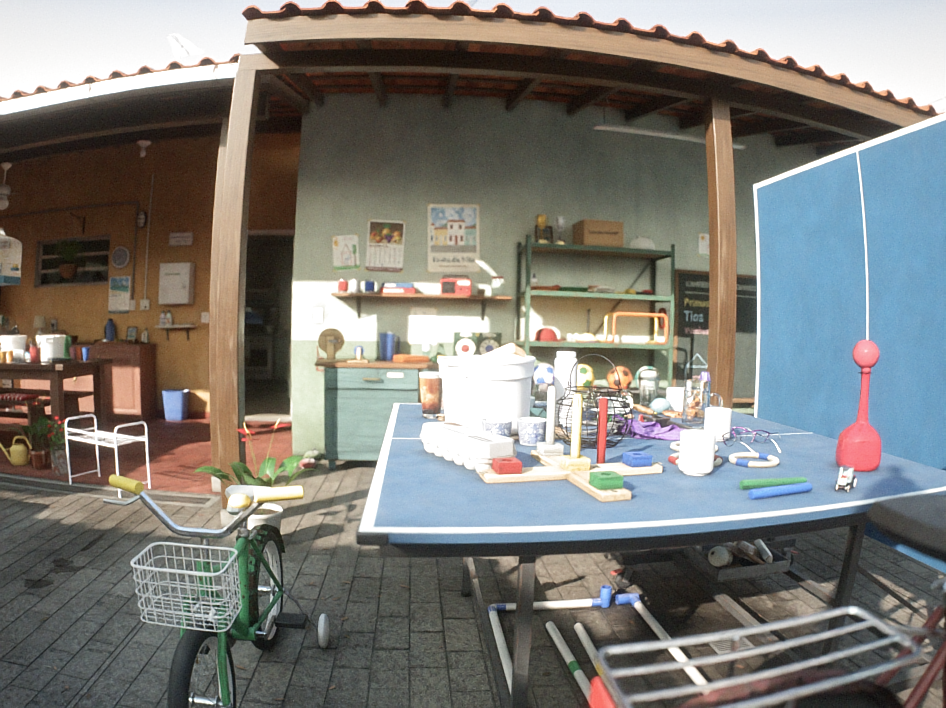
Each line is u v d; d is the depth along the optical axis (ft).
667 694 1.567
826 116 10.115
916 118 9.354
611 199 15.934
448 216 15.596
